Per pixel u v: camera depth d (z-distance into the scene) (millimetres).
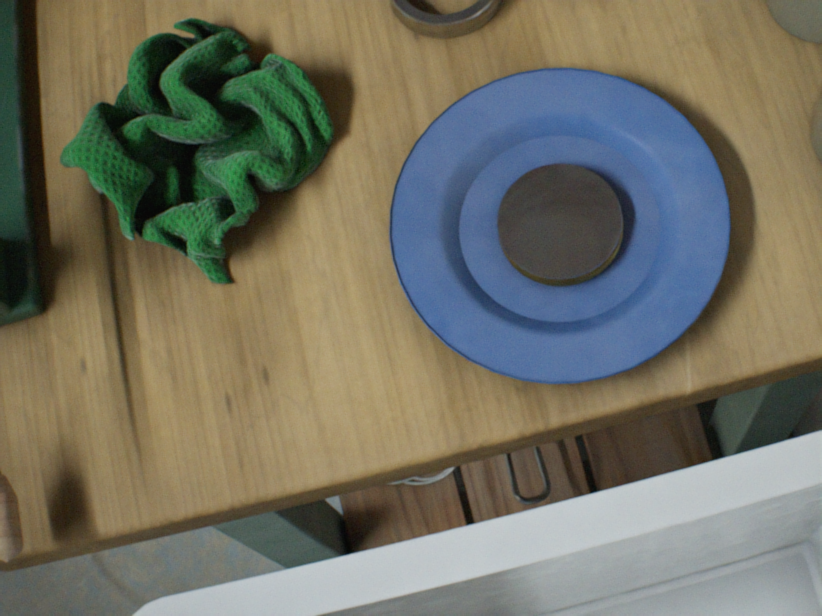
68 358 694
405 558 658
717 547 806
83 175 733
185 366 693
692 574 915
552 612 907
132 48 762
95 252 716
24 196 713
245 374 691
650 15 765
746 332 698
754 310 703
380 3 770
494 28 763
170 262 714
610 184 722
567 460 1324
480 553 659
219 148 733
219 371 692
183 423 682
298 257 714
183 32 765
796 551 924
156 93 730
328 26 765
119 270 712
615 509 667
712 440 1350
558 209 707
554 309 698
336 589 652
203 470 673
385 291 707
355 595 651
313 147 723
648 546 714
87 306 705
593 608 912
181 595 650
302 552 1178
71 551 673
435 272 694
